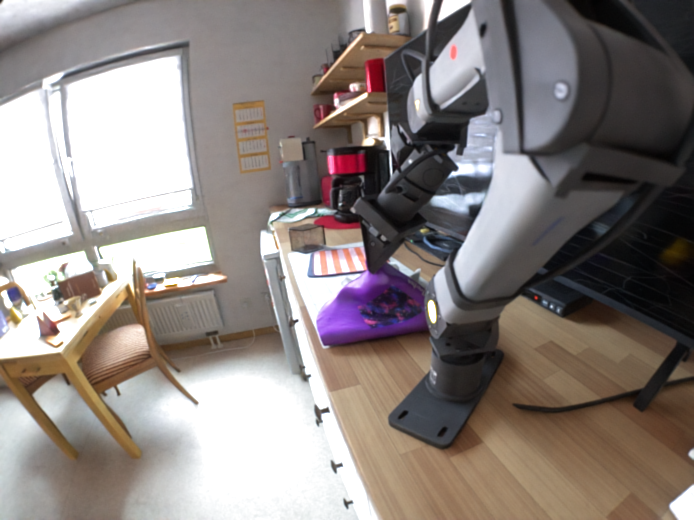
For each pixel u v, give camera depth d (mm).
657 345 340
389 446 273
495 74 105
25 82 957
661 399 246
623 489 164
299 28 1515
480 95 199
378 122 1320
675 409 223
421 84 252
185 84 1504
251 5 1355
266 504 921
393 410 310
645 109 70
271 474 1069
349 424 305
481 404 314
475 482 219
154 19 1179
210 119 1570
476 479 222
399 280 459
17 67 876
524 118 99
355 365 406
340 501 948
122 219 1682
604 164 90
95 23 1023
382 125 1318
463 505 198
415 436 278
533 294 512
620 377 304
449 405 309
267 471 1083
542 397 307
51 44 939
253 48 1483
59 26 907
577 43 61
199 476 1016
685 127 73
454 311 257
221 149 1660
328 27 1565
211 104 1537
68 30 954
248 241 1920
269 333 2186
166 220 1771
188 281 1876
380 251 444
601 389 294
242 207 1832
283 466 1115
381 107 1137
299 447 1222
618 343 369
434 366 322
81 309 1099
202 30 1326
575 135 83
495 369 356
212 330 1939
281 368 1797
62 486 740
